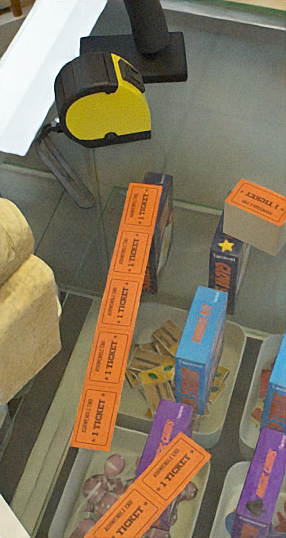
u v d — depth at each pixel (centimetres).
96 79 68.4
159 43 76.9
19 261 54.0
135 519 55.4
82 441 58.7
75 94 68.5
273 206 65.3
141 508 55.9
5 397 59.7
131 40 80.6
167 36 77.4
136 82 70.4
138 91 70.5
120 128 73.0
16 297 53.9
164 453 58.1
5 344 54.8
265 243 66.9
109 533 54.9
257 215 64.8
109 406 60.2
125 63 70.7
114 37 80.9
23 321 55.1
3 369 56.8
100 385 61.1
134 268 66.9
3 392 59.0
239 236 68.2
